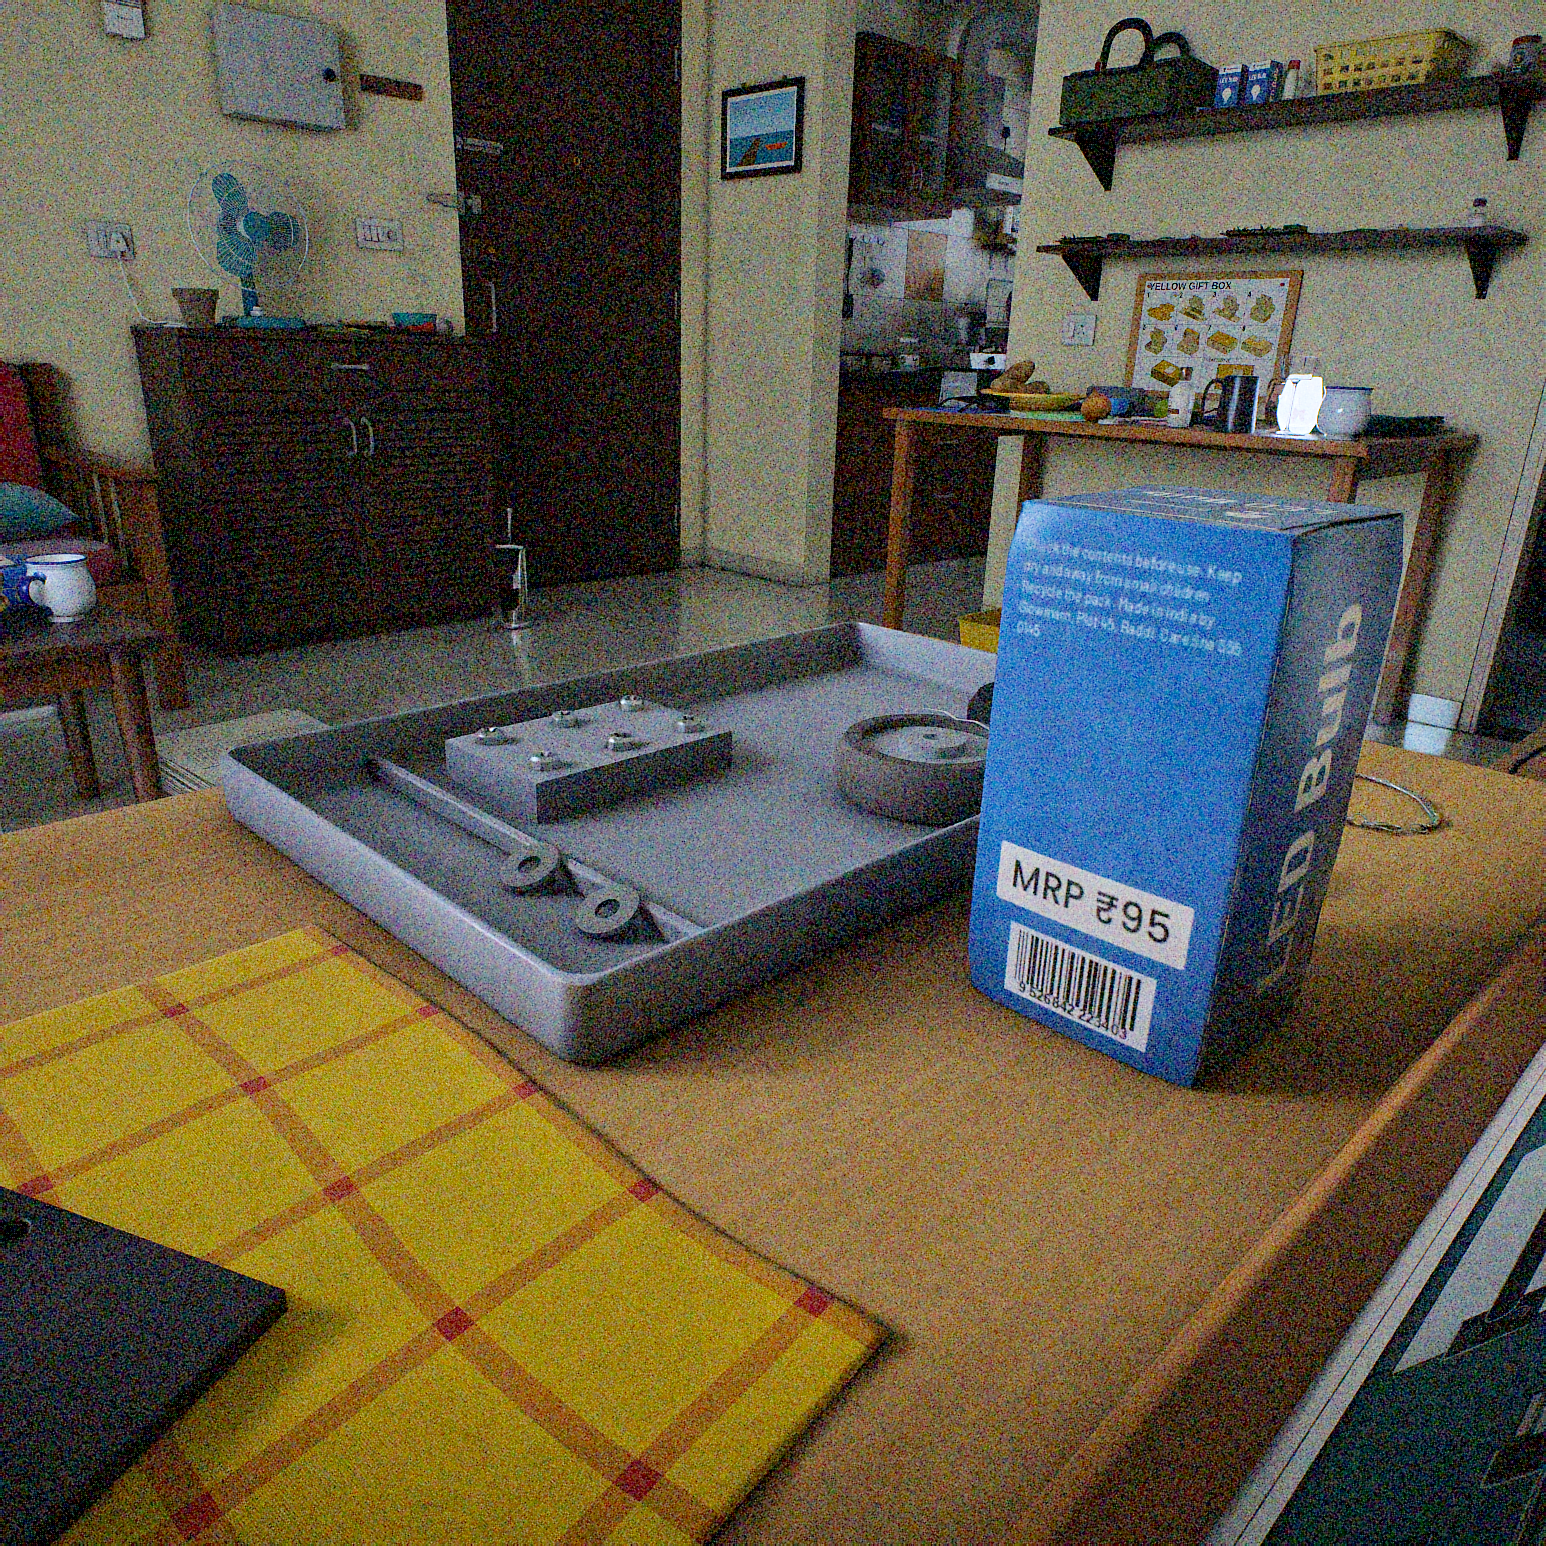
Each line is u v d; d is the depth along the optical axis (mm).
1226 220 3169
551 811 357
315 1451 156
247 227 3169
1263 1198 210
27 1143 212
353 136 3530
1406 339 2927
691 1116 227
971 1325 180
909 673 531
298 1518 147
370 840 339
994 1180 212
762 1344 174
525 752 376
